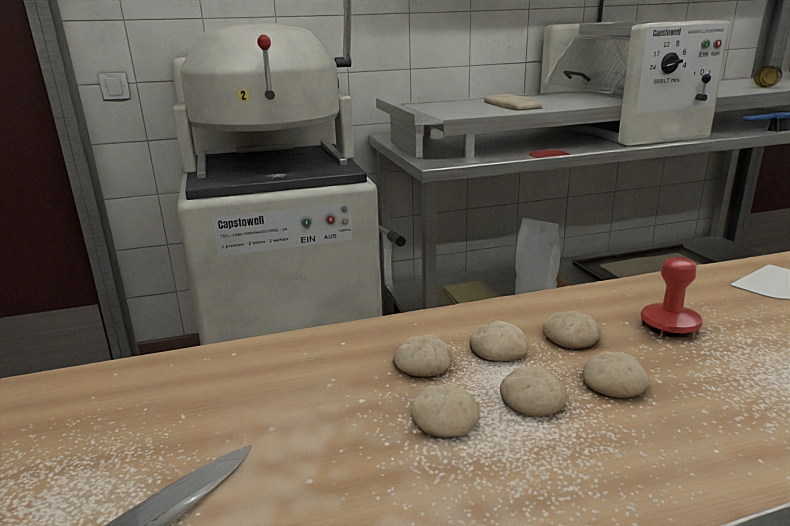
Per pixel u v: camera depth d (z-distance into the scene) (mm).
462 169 1819
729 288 872
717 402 621
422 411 583
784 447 556
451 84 2392
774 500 497
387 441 577
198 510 504
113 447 583
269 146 2119
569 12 2426
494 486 518
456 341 751
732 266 945
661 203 2901
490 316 811
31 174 2068
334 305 1883
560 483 520
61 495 526
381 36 2250
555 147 2029
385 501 506
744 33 2692
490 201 2632
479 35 2355
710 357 701
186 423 614
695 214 2985
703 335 748
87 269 2232
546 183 2680
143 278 2321
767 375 664
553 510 492
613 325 778
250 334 1837
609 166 2742
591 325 728
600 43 2396
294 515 495
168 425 612
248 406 637
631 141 1984
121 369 715
